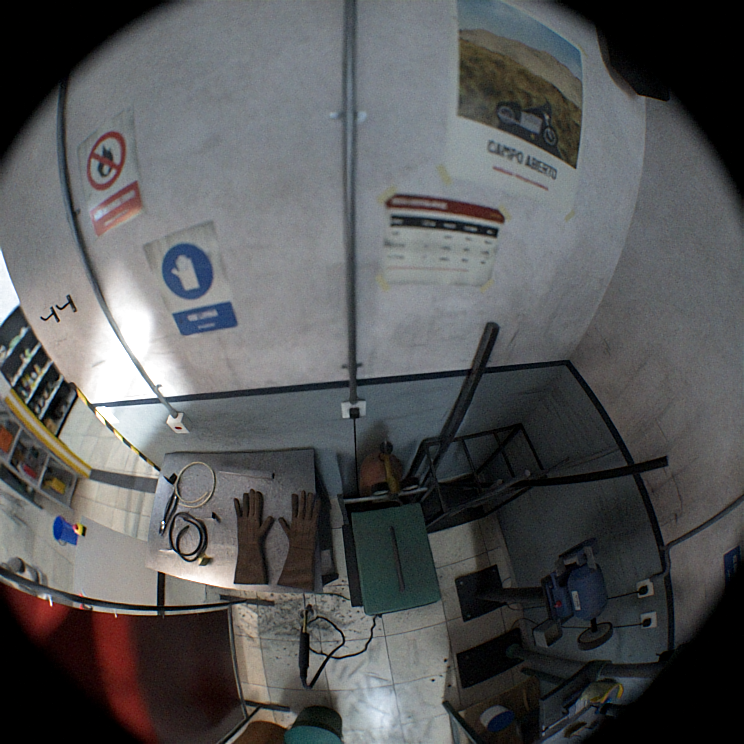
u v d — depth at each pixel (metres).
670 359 0.331
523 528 1.122
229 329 0.560
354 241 0.440
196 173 0.284
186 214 0.338
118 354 0.525
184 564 0.598
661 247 0.270
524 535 1.099
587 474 0.544
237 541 0.709
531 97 0.184
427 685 0.643
